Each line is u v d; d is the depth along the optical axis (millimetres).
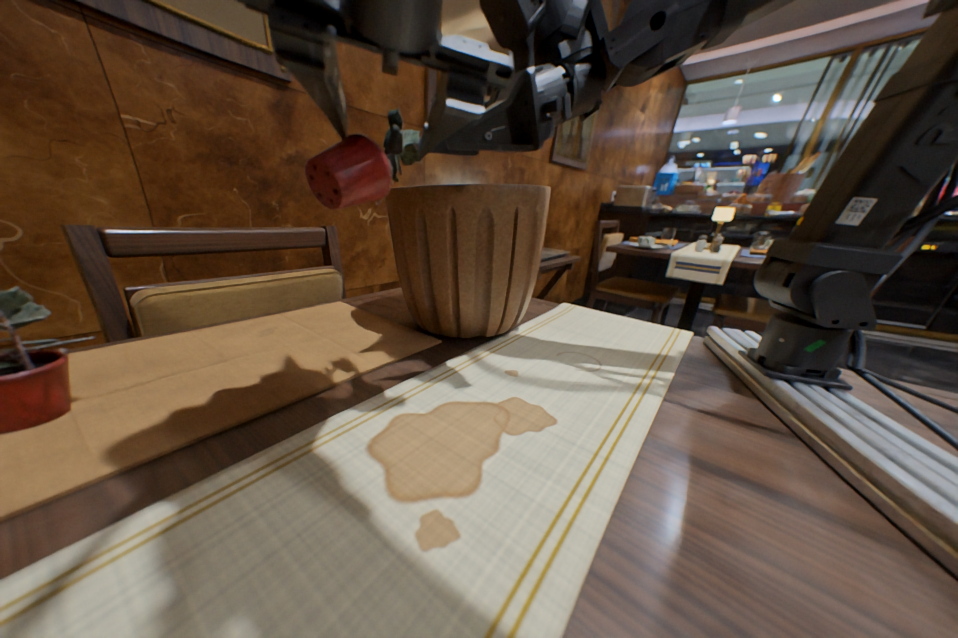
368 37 214
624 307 3250
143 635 176
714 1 327
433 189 426
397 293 768
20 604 190
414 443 306
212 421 314
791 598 213
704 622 195
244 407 335
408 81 1275
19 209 713
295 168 1048
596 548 226
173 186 853
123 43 757
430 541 221
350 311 620
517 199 437
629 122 3181
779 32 3304
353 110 1142
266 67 918
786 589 217
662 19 342
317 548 213
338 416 334
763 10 338
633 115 3210
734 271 3725
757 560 231
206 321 607
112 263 812
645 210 3064
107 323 547
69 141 733
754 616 201
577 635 182
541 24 353
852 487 301
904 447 309
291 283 704
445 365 450
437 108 272
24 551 215
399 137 287
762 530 252
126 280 835
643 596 202
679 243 2407
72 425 304
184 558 207
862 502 288
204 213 909
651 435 341
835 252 362
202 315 600
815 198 390
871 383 399
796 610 207
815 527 260
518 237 457
